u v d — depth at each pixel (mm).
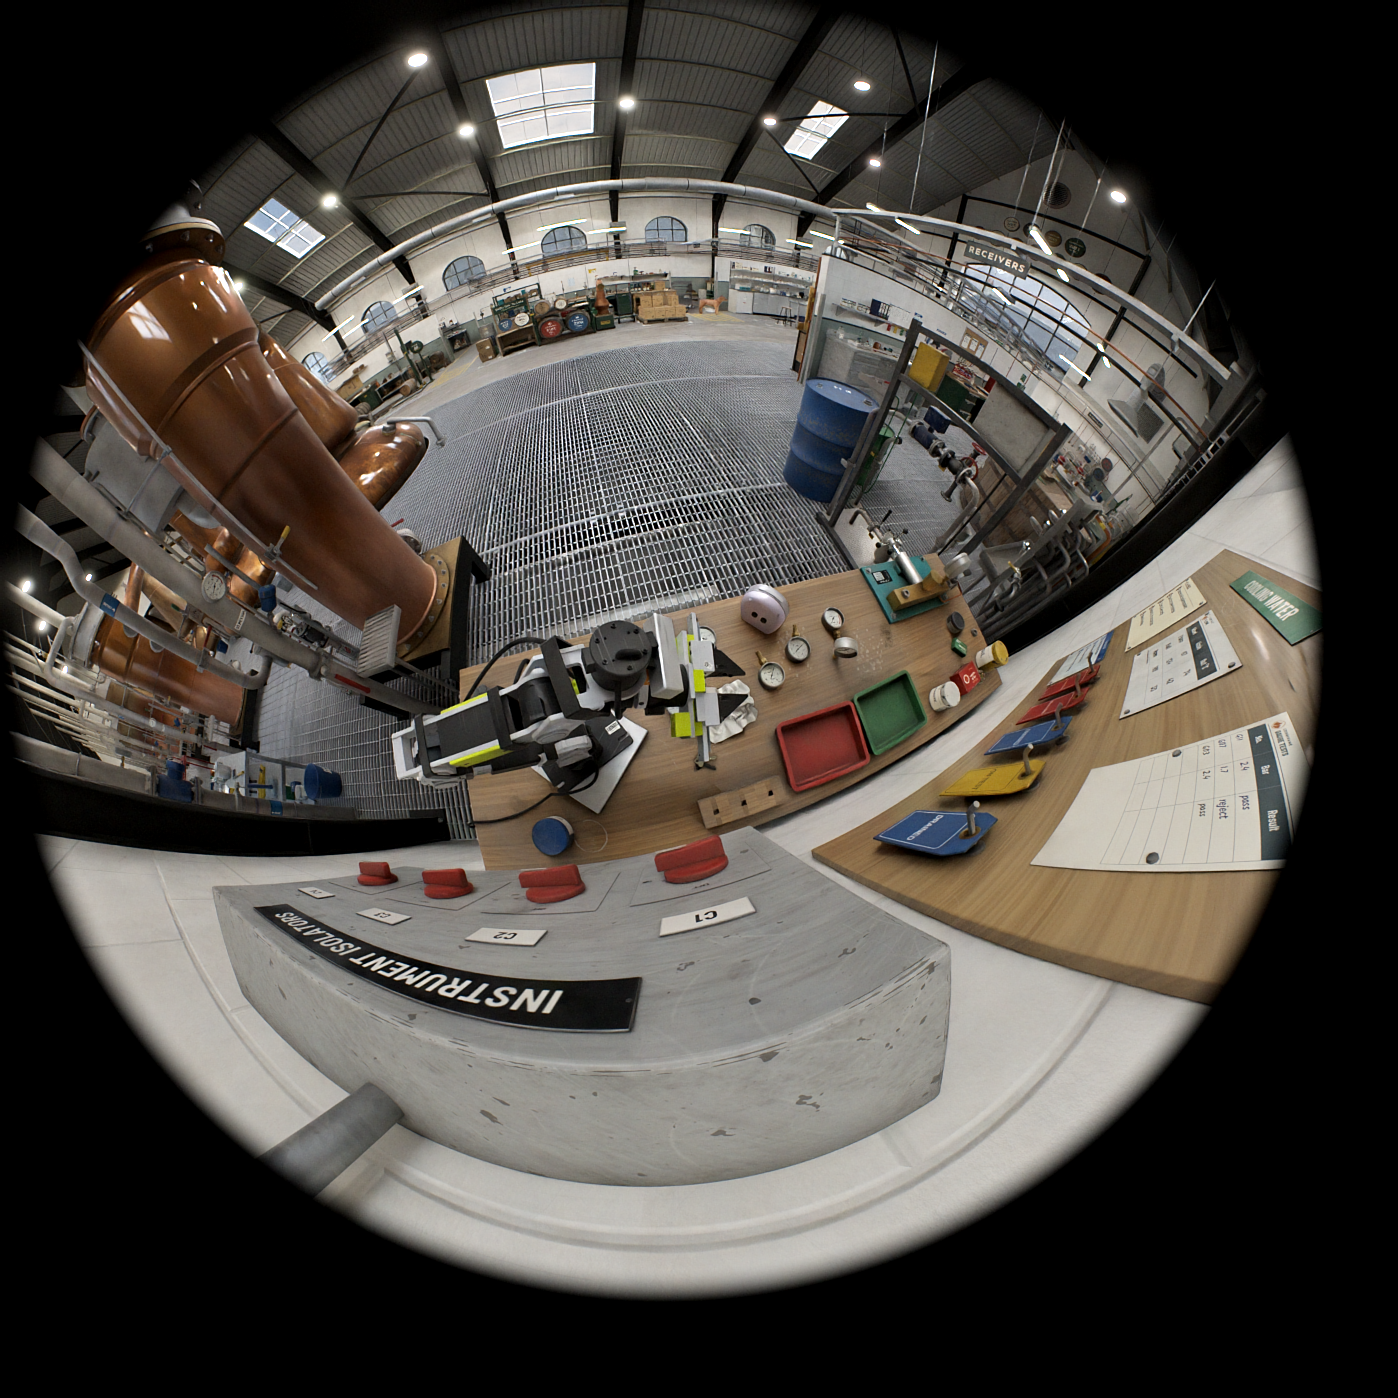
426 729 337
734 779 646
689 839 596
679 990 65
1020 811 137
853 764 615
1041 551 1072
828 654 751
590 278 5096
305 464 519
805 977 55
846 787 618
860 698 693
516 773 664
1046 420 330
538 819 619
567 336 5059
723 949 88
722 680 739
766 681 715
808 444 1833
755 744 674
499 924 132
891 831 255
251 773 920
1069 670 297
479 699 342
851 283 1681
